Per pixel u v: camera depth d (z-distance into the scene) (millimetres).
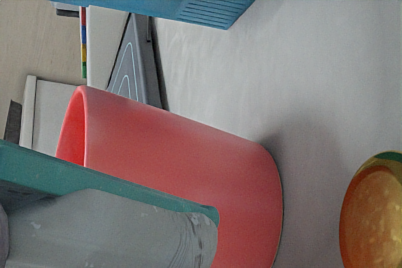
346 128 236
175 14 371
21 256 66
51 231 67
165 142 266
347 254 201
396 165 185
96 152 249
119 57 617
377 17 226
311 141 261
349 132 233
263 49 326
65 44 2442
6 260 63
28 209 66
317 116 259
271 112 304
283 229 271
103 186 74
